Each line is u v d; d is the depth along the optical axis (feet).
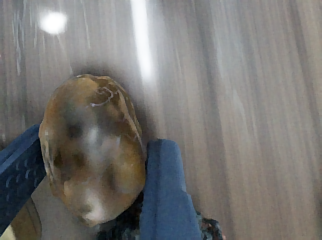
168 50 0.299
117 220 0.266
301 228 0.271
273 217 0.273
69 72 0.300
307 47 0.295
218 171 0.281
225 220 0.274
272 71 0.292
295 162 0.279
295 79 0.291
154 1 0.307
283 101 0.288
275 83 0.291
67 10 0.309
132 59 0.299
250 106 0.288
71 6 0.310
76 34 0.305
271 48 0.296
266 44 0.297
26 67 0.302
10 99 0.298
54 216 0.280
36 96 0.297
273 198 0.276
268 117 0.286
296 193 0.275
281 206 0.274
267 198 0.276
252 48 0.296
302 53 0.294
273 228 0.272
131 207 0.279
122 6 0.308
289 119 0.285
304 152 0.280
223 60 0.296
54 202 0.282
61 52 0.303
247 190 0.277
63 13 0.309
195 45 0.299
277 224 0.272
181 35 0.301
